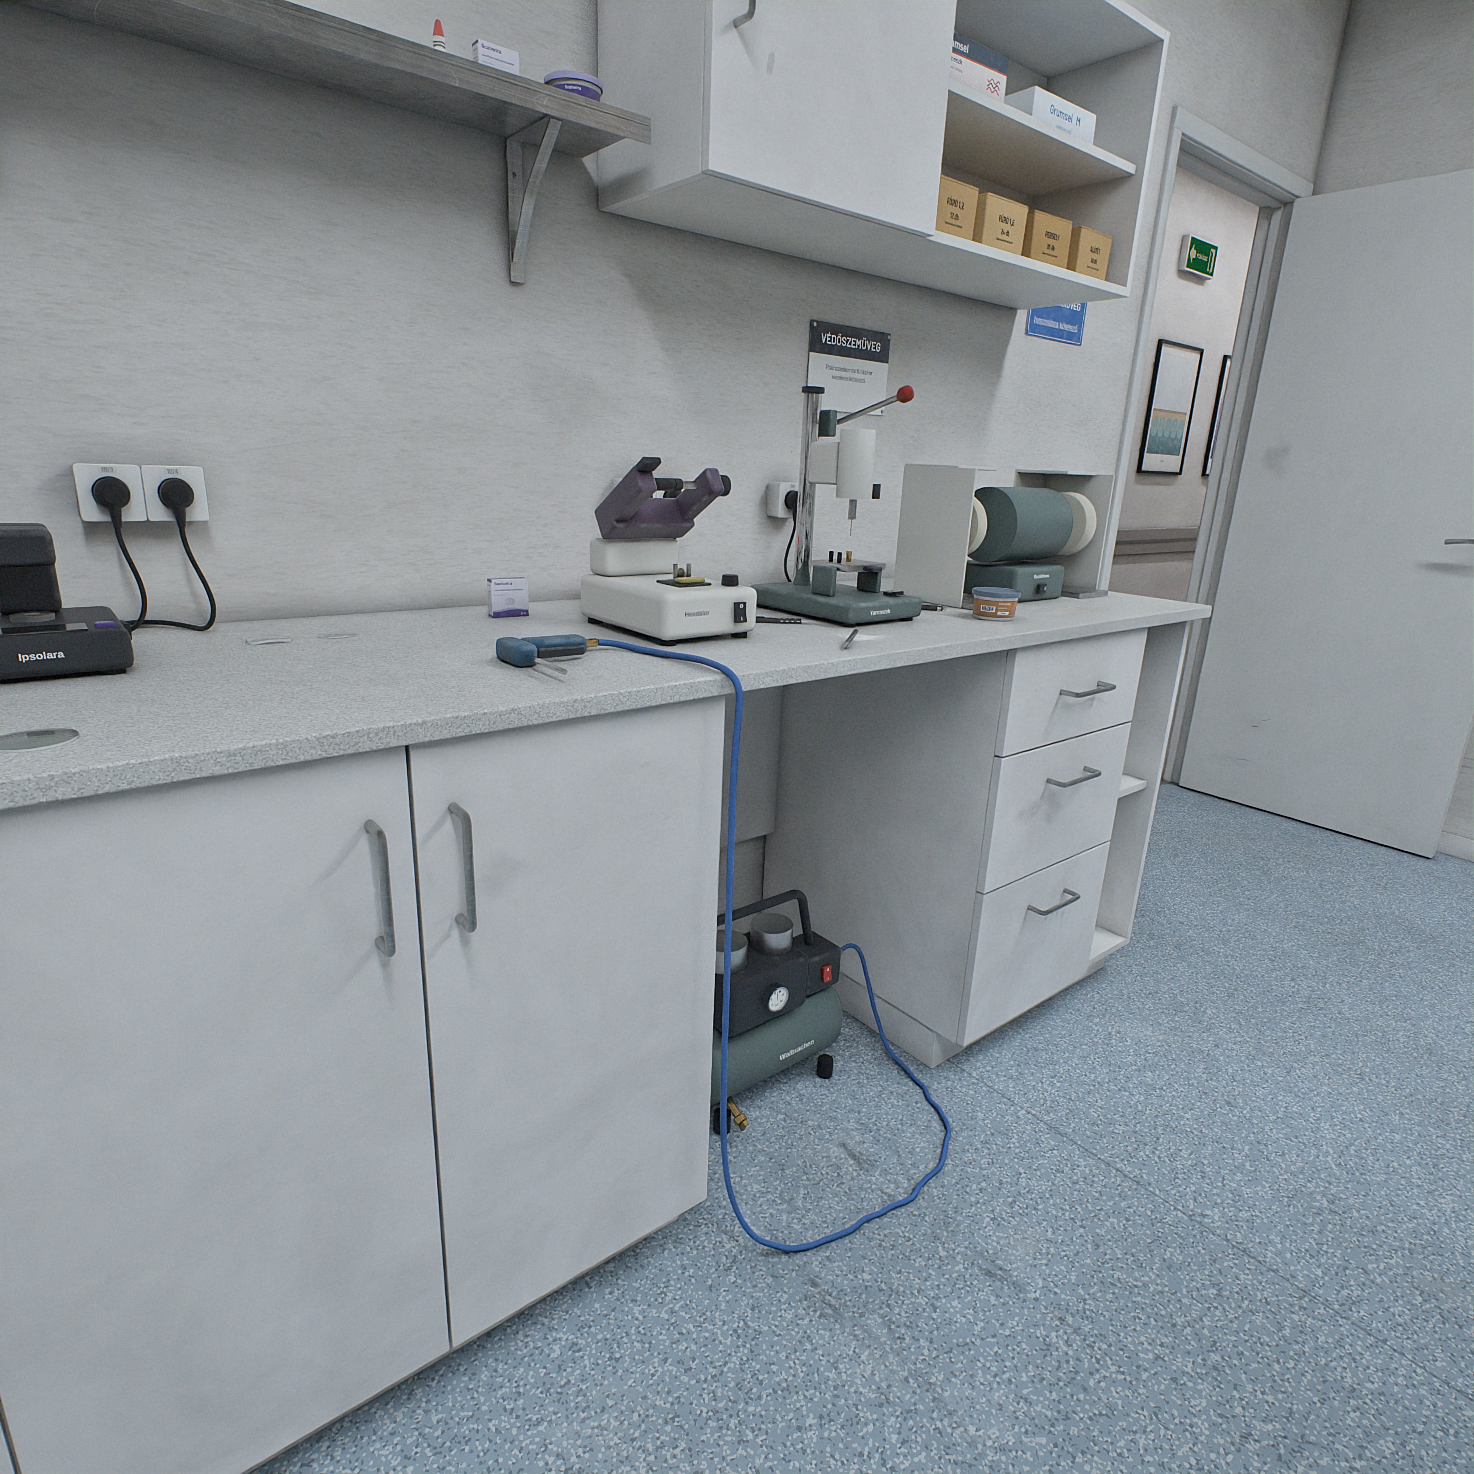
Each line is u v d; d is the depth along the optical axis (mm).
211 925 801
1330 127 2934
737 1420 1126
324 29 1016
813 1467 1077
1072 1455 1102
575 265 1480
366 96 1217
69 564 1160
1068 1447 1111
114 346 1132
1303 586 3087
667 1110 1242
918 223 1522
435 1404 1130
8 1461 808
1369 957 2307
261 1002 847
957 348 2107
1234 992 2122
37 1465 825
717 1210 1442
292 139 1194
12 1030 725
